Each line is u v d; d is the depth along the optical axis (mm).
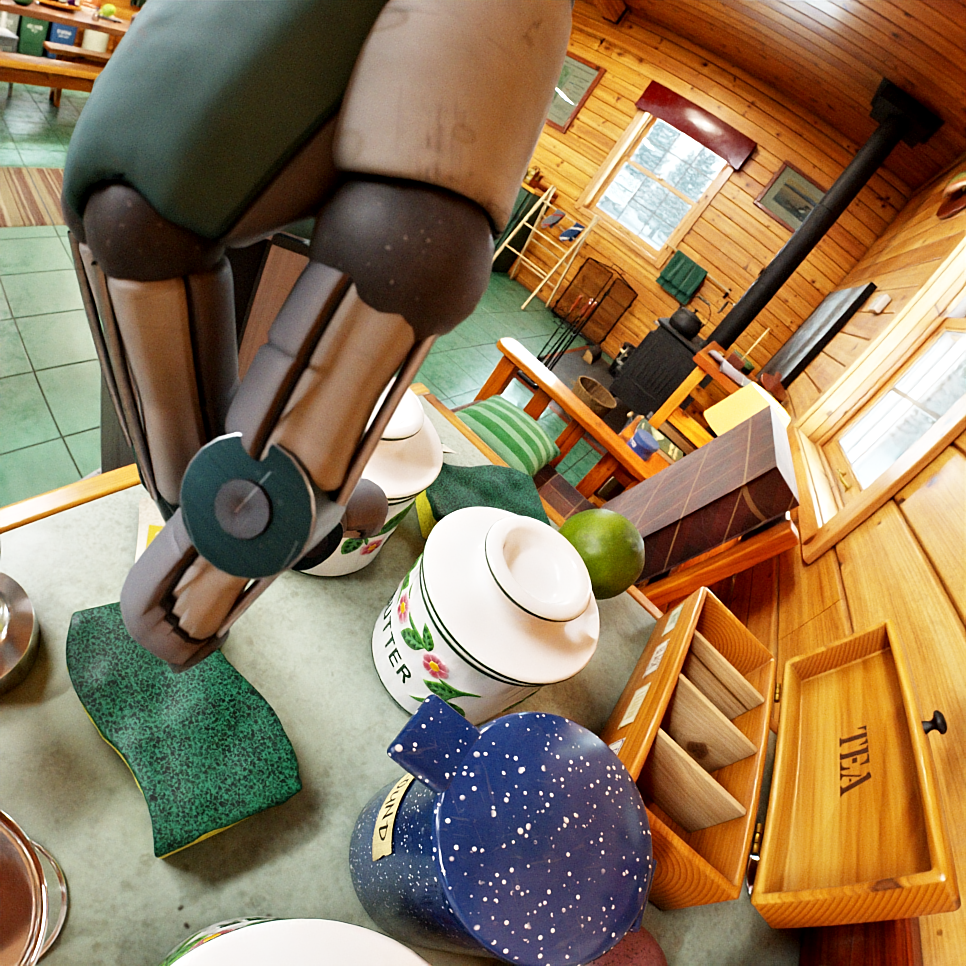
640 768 218
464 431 467
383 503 108
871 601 510
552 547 239
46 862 107
